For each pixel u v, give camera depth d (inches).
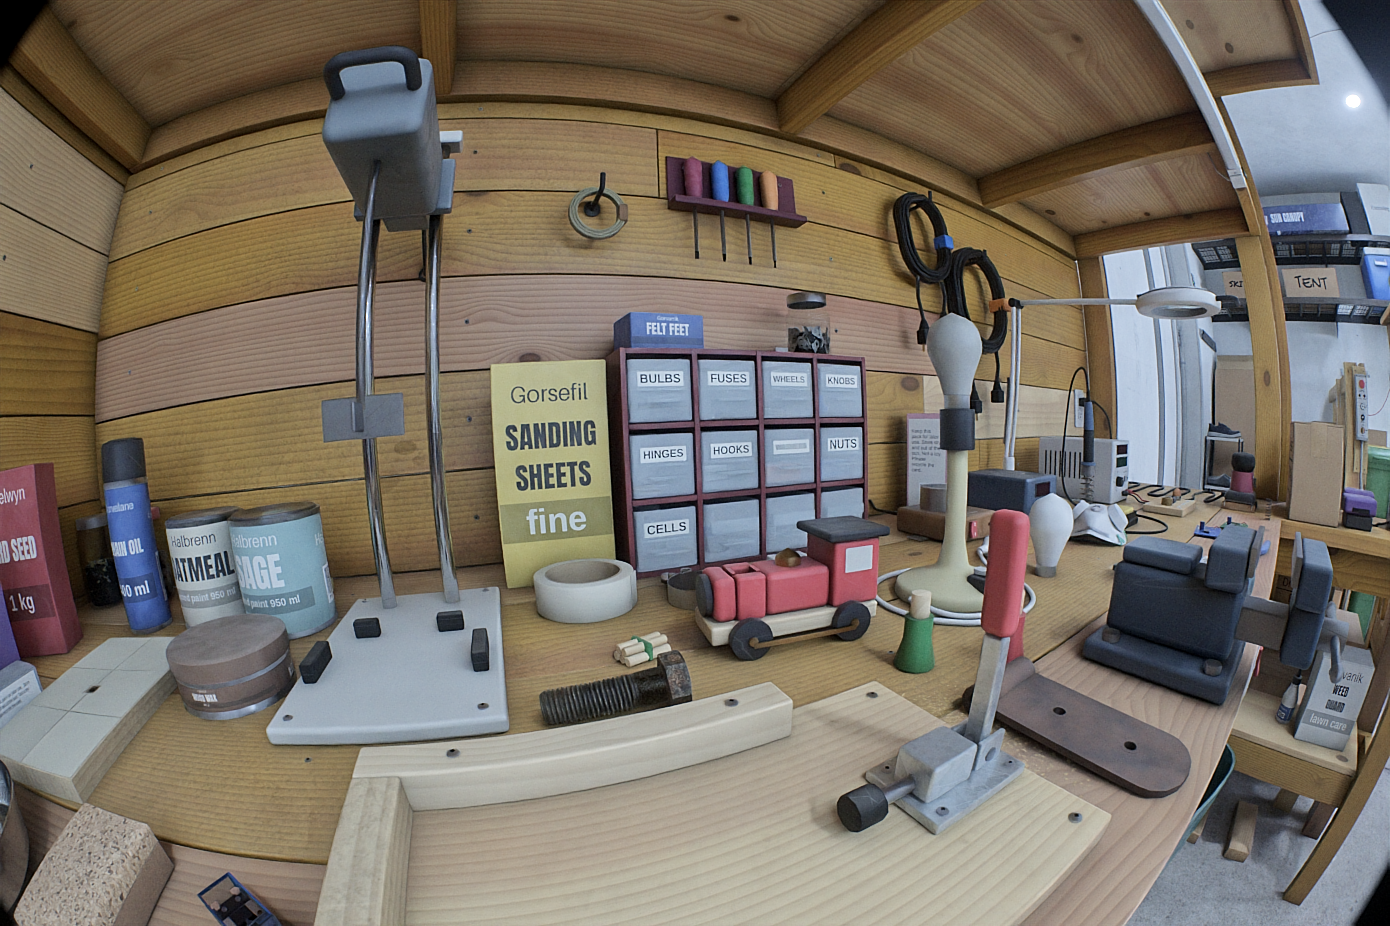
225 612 14.75
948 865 5.36
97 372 14.83
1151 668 9.00
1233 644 7.54
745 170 27.89
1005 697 9.83
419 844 6.11
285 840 5.73
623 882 5.84
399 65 9.15
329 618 16.69
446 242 23.47
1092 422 27.71
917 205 33.05
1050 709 8.93
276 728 8.56
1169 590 9.35
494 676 12.64
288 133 18.33
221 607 14.61
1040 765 7.68
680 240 28.30
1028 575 19.34
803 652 14.86
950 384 17.15
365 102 9.05
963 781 6.94
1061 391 45.51
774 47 22.65
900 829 6.40
